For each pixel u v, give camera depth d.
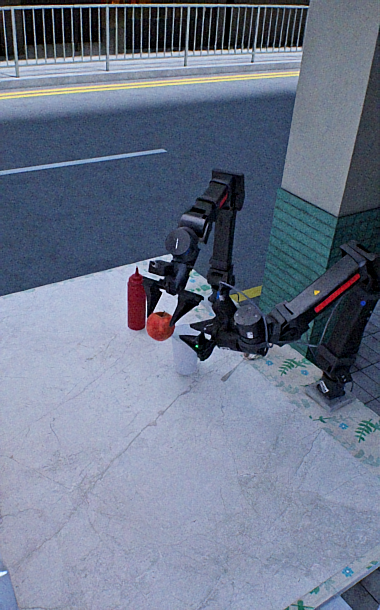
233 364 1.545
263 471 1.238
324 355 1.361
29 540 1.068
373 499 1.190
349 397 1.435
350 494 1.198
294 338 1.211
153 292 1.351
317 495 1.192
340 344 1.327
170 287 1.322
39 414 1.348
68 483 1.184
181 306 1.297
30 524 1.097
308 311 1.198
